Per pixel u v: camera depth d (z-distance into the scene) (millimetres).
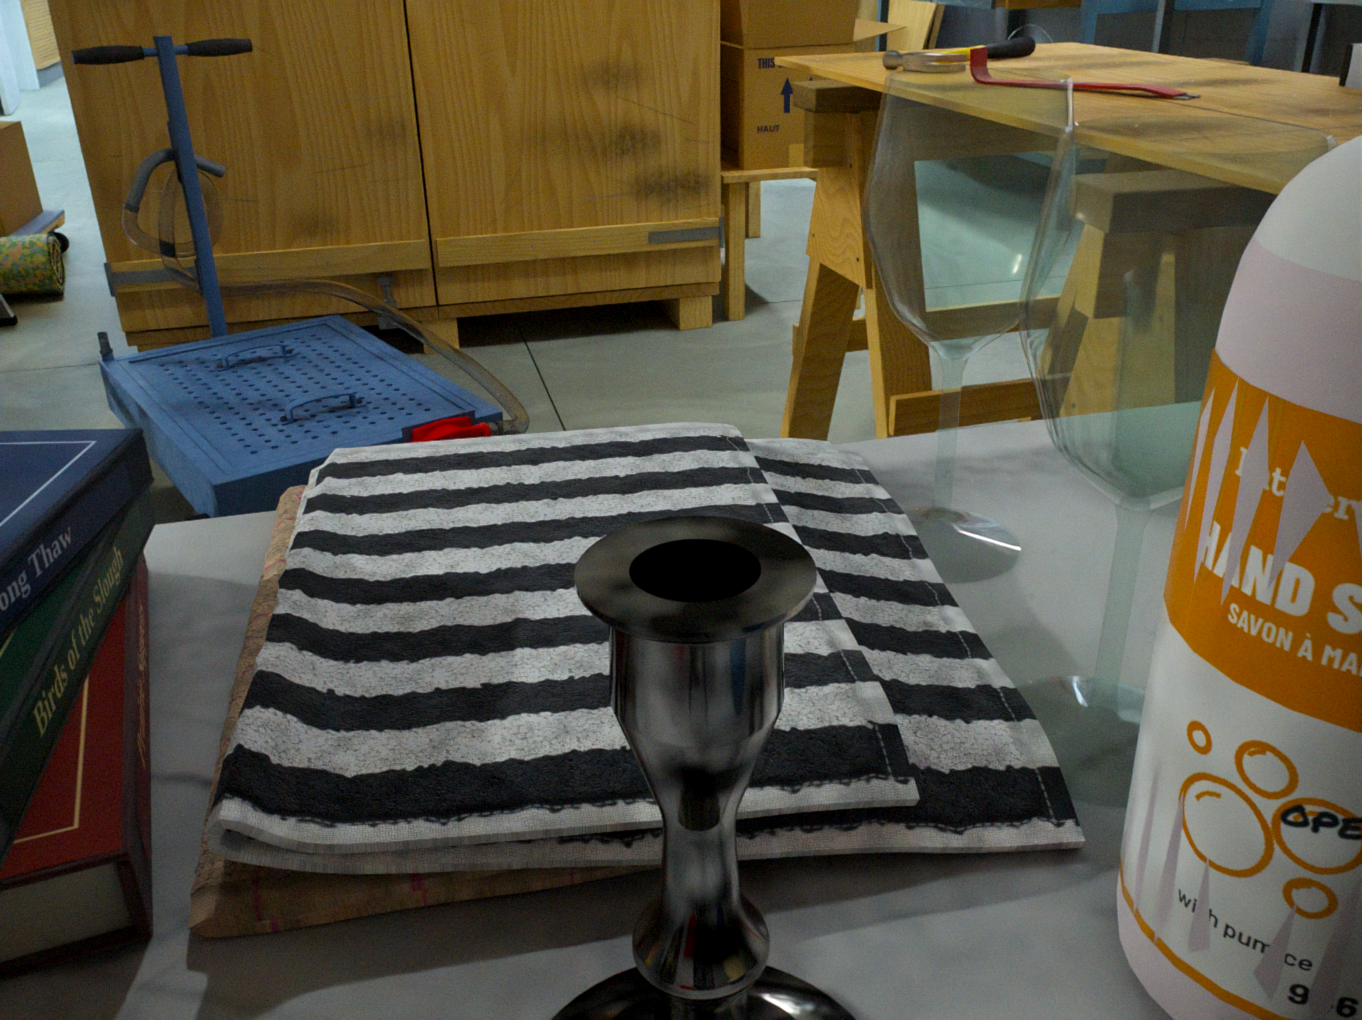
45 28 9369
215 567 509
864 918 322
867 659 394
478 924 322
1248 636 236
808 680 372
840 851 335
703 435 556
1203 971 269
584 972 307
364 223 2921
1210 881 260
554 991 301
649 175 3043
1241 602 237
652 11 2881
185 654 447
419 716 360
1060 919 320
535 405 2762
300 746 340
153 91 2690
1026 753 361
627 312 3423
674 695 201
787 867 340
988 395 1948
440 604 420
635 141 2999
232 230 2853
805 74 3131
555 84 2896
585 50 2880
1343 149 224
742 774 215
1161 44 3774
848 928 319
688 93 2982
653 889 333
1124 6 3933
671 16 2896
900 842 337
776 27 3050
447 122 2871
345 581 433
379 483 514
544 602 420
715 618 193
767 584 203
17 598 358
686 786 213
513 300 3111
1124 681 420
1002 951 310
